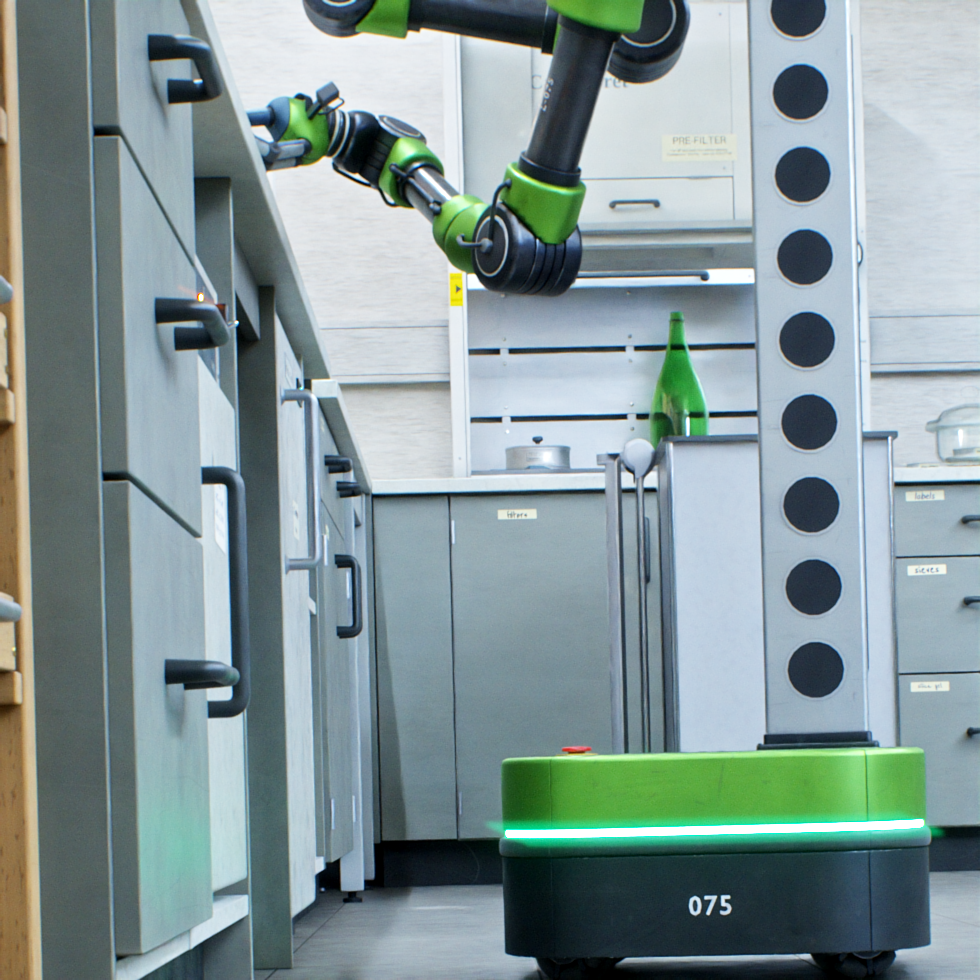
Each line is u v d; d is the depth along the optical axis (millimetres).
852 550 3132
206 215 2920
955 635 6237
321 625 4624
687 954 3035
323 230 6864
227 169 2886
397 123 3435
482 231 3195
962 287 6919
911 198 6914
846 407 3132
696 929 3034
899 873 3053
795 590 3138
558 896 3061
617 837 3041
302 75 6862
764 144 3140
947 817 6237
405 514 6195
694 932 3034
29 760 1556
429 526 6197
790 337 3138
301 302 3694
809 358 3136
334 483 5101
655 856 3038
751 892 3028
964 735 6238
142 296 1924
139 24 1950
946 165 6917
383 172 3403
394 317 6870
